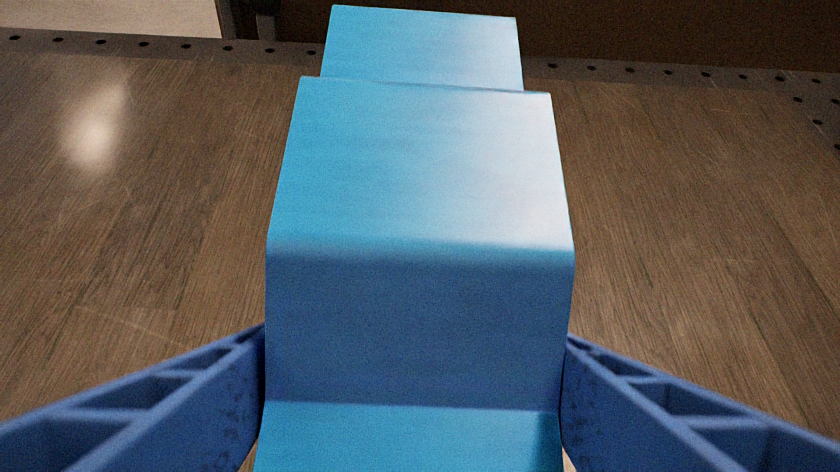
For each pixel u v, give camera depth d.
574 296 0.464
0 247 0.457
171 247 0.470
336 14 0.143
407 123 0.101
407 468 0.086
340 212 0.089
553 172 0.097
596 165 0.589
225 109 0.612
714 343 0.441
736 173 0.596
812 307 0.473
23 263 0.448
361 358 0.090
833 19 0.885
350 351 0.089
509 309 0.089
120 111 0.597
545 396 0.092
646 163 0.597
